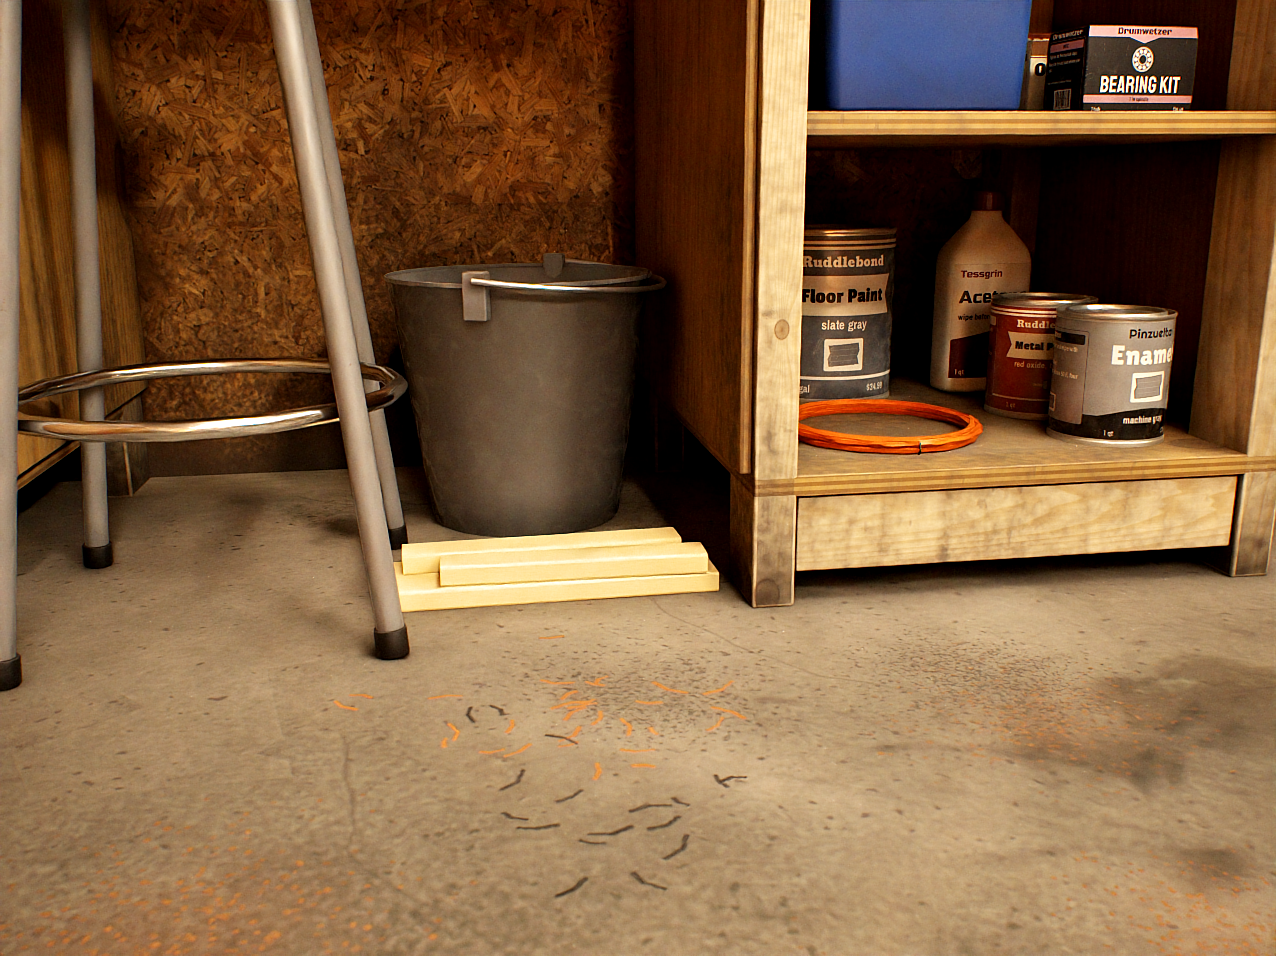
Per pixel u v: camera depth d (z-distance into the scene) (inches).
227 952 22.40
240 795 28.16
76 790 28.46
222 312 57.22
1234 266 41.78
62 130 46.02
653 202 53.25
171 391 57.77
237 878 24.78
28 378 41.13
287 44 33.00
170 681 34.65
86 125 39.64
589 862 25.26
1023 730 31.12
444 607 40.19
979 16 37.88
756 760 29.64
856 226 54.35
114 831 26.62
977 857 25.33
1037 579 42.78
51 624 39.23
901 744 30.41
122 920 23.41
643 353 58.07
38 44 43.73
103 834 26.52
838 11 37.33
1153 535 42.04
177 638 37.93
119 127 54.49
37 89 43.40
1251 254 40.86
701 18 41.74
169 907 23.81
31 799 28.06
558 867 25.08
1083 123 38.09
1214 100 44.78
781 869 24.95
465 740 30.83
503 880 24.63
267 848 25.90
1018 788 28.17
